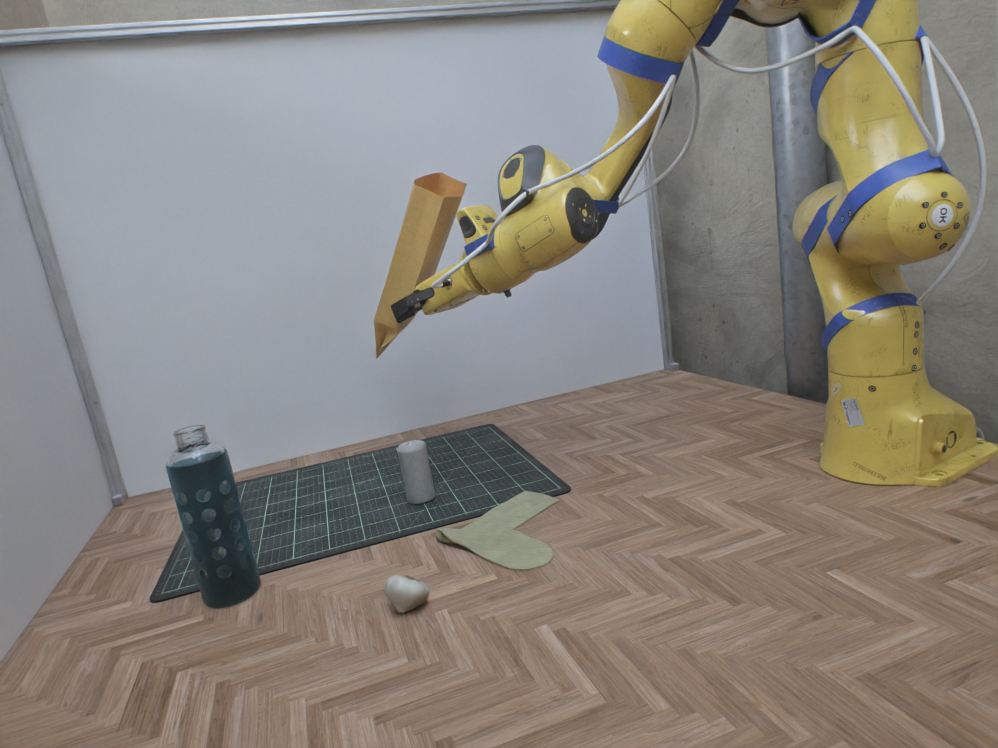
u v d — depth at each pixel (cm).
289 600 77.9
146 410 127.5
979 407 103.5
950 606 57.7
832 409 87.2
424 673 60.3
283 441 136.6
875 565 65.7
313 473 124.5
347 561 85.7
